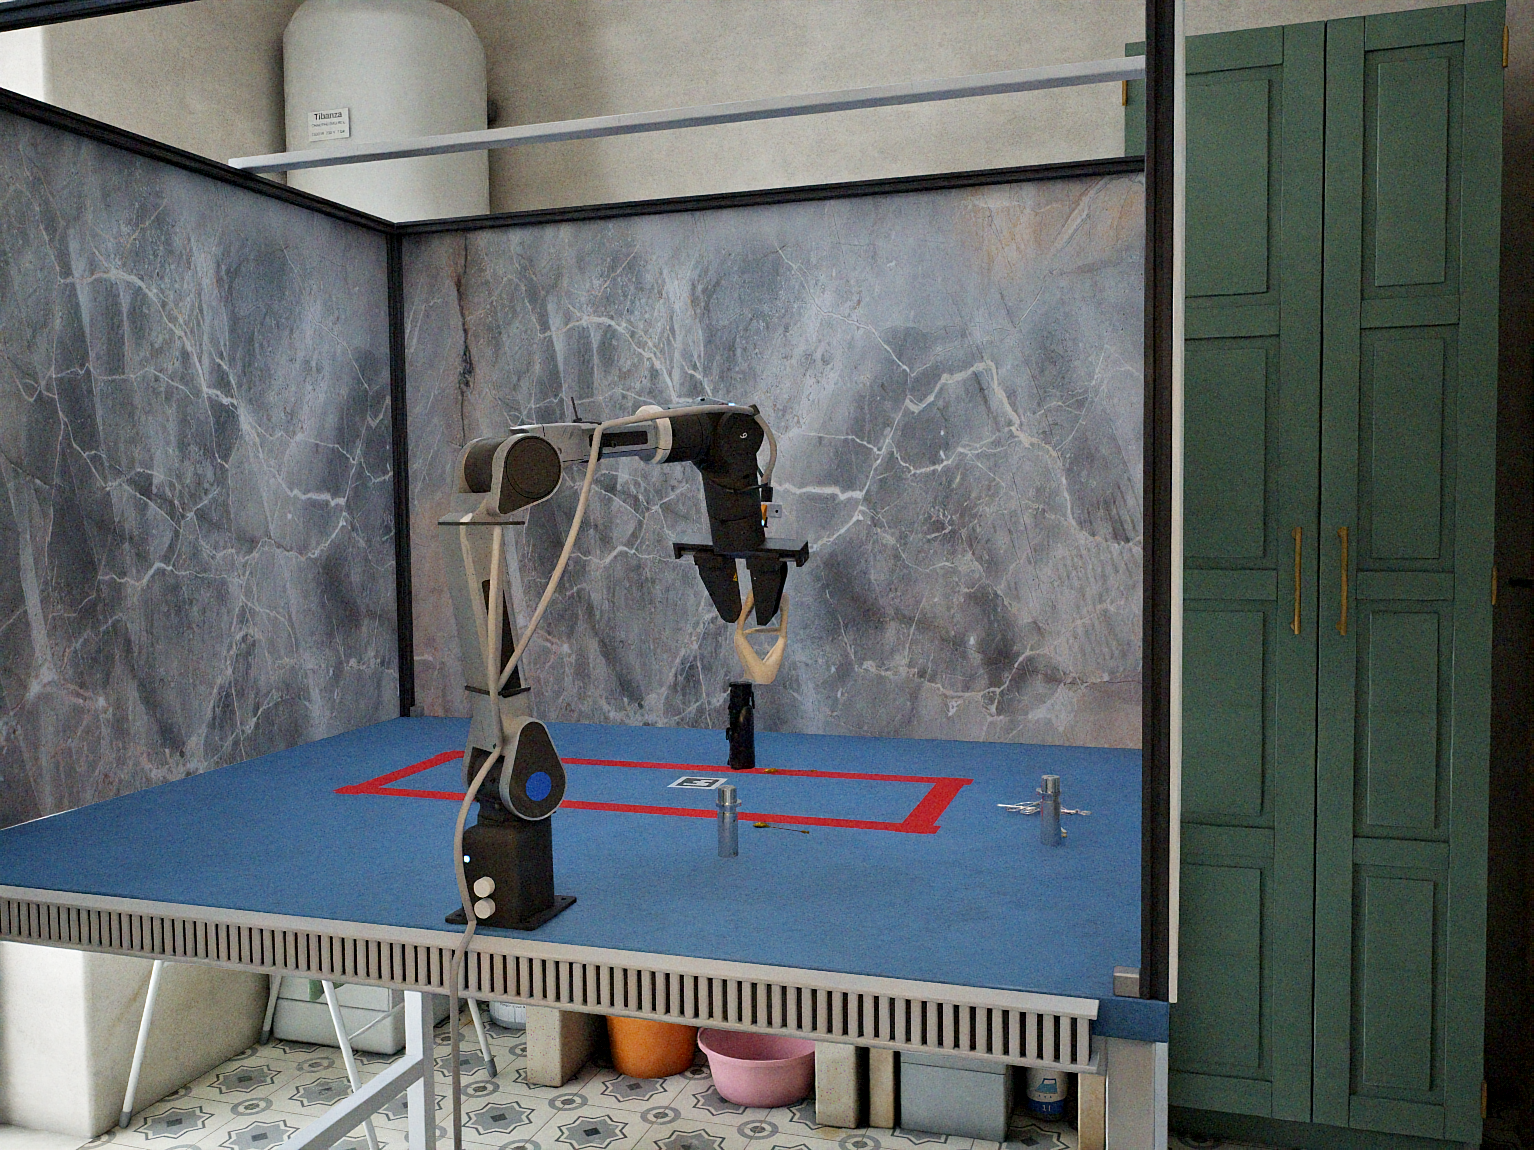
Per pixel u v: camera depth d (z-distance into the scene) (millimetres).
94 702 1663
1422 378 2183
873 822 1515
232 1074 2744
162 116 2620
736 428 1309
